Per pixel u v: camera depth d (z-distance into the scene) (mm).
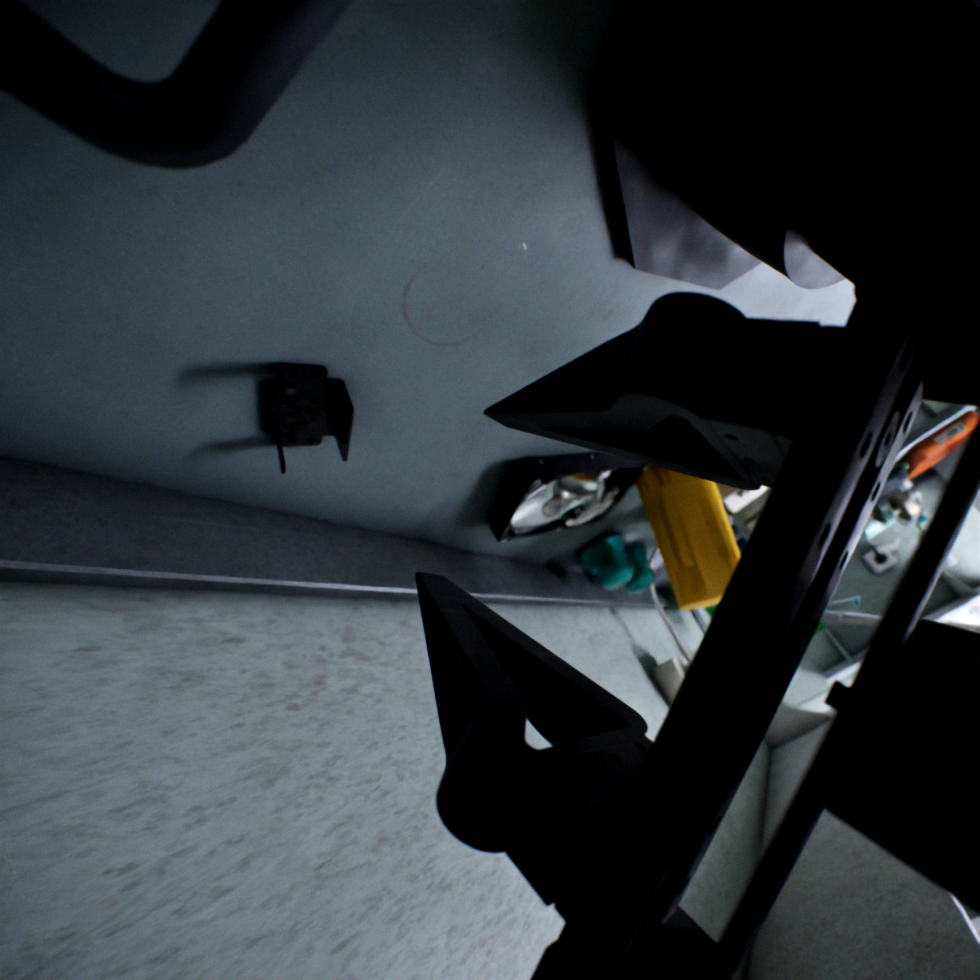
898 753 56
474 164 184
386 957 202
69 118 51
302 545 295
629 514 624
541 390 110
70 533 189
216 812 186
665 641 973
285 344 208
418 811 263
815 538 63
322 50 136
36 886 134
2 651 161
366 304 211
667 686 746
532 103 175
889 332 62
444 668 107
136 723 182
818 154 160
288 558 279
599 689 120
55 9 105
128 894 150
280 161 153
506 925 262
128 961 140
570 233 231
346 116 152
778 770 972
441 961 220
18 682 160
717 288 307
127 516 214
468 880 260
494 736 80
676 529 466
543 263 238
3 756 146
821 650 1839
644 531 722
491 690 93
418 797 268
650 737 599
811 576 69
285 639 261
